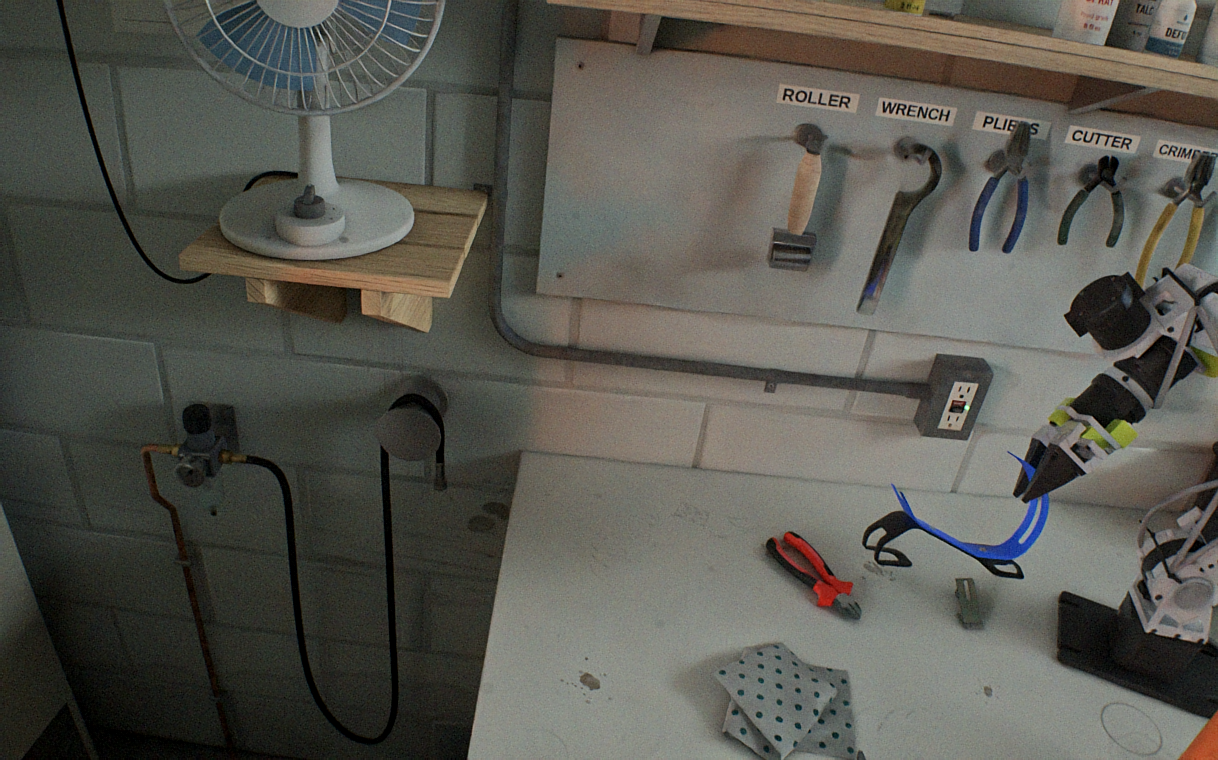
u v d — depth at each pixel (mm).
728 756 836
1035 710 912
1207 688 938
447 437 1245
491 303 1107
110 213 1087
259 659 1530
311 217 831
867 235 1041
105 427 1270
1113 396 804
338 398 1220
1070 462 782
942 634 1004
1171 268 1042
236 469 1299
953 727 886
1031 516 858
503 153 1005
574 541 1090
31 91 1005
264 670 1546
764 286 1083
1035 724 895
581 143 999
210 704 1612
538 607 987
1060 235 987
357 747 1655
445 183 1048
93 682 1603
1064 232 982
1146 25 818
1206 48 812
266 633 1493
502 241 1066
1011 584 1090
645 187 1023
